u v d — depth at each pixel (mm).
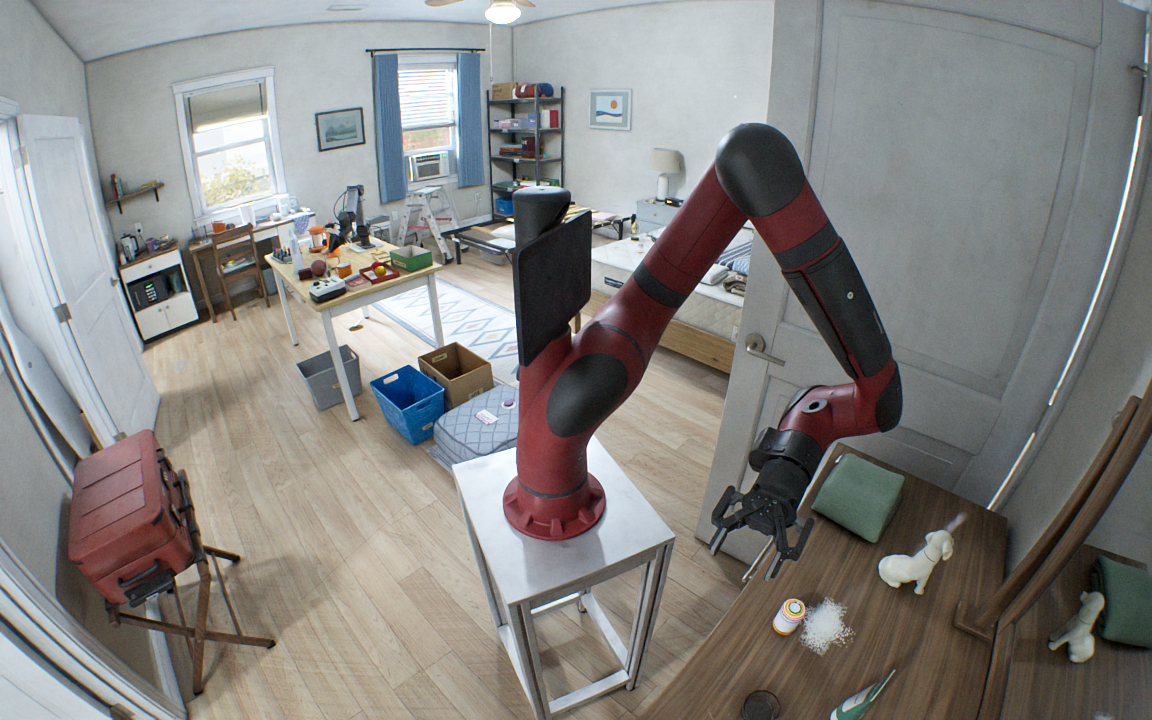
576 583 771
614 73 4646
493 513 887
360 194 2650
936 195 852
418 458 2206
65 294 1339
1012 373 858
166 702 837
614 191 5304
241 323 3535
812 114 970
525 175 6043
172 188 3198
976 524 775
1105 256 612
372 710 1118
